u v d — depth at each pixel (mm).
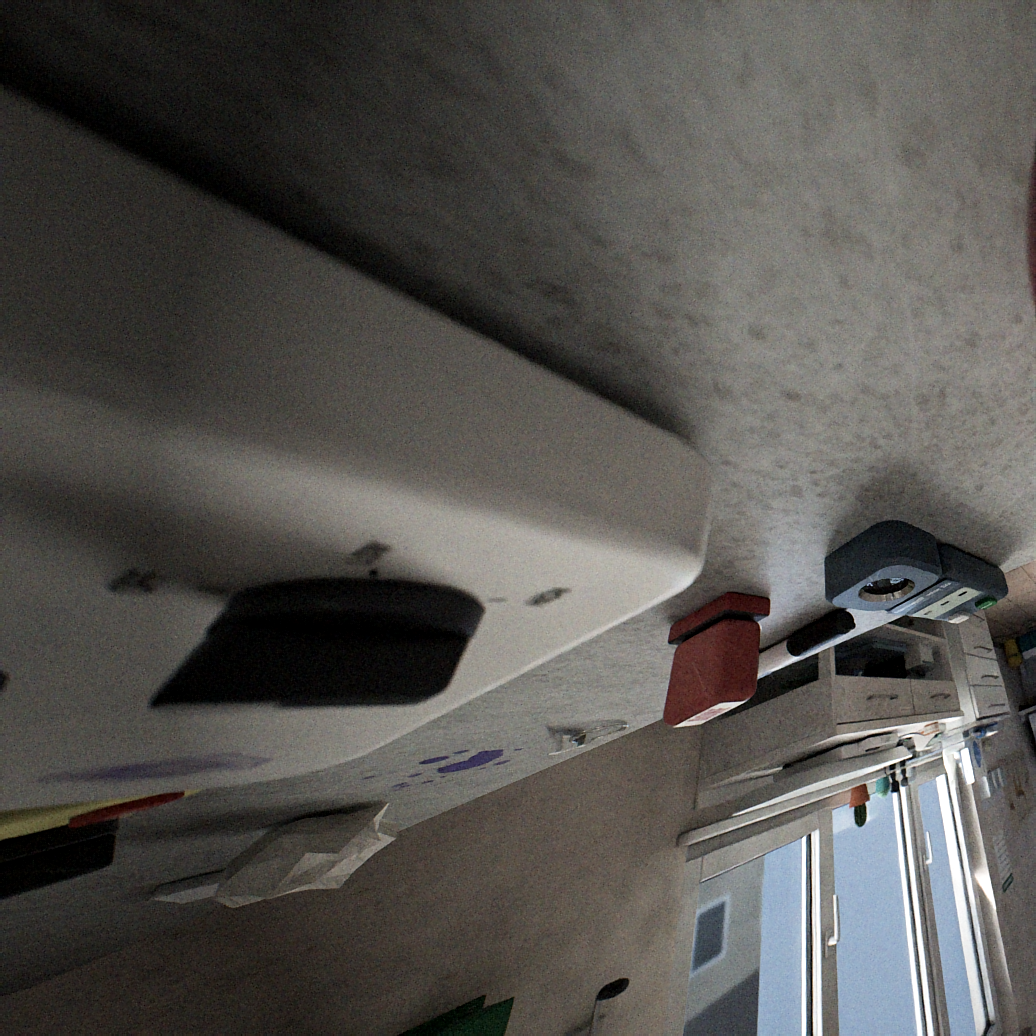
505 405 73
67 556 51
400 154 60
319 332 56
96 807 127
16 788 85
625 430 92
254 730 94
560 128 63
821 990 1174
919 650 1716
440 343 68
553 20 55
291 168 58
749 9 59
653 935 836
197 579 59
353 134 57
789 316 97
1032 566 2635
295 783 215
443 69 55
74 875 136
